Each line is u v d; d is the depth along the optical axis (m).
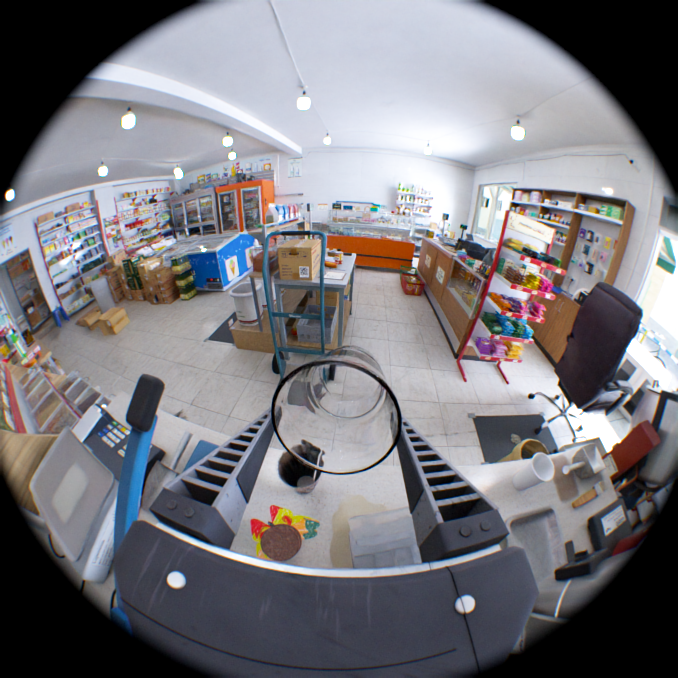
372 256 4.040
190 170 4.740
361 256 4.084
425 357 2.049
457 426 1.388
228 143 2.637
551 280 2.186
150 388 0.194
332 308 2.102
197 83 0.922
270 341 1.936
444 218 2.767
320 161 4.723
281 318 1.703
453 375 1.839
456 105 1.512
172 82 0.712
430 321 2.646
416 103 1.740
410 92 1.483
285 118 2.462
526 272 1.274
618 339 0.574
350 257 2.105
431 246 2.983
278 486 0.349
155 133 1.634
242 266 3.564
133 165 2.439
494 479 0.339
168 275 2.769
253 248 3.860
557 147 1.321
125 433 0.333
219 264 2.895
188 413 1.369
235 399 1.540
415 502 0.075
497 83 0.774
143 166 2.785
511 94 0.837
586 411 0.846
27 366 0.398
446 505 0.062
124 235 3.756
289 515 0.303
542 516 0.231
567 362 1.075
